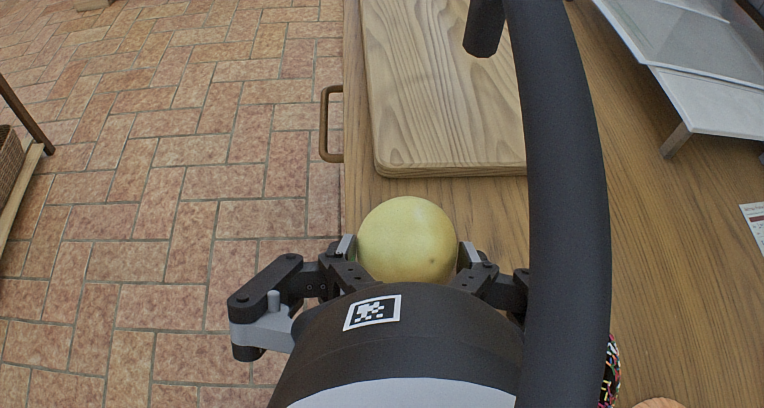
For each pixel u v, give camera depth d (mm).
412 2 420
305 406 65
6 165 1092
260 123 1510
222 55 1722
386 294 100
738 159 374
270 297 147
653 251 295
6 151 1085
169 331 1062
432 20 403
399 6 413
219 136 1461
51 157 1342
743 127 312
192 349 1042
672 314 265
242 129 1487
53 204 1233
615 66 431
